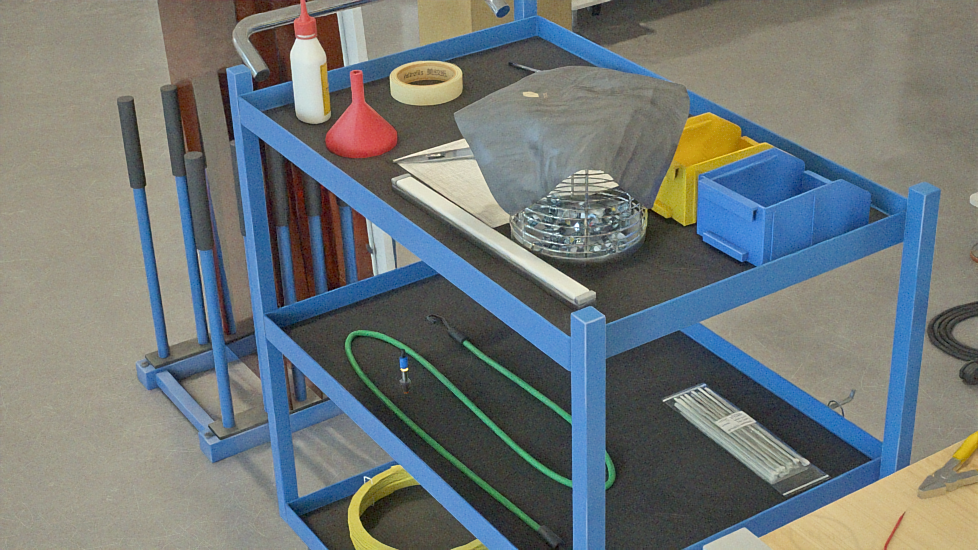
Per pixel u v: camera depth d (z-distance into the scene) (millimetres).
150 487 2819
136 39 4642
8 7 4904
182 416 3002
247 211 2254
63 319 3317
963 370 3001
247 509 2757
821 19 4595
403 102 2191
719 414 2101
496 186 1750
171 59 2873
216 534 2702
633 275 1773
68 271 3489
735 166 1834
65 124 4150
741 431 2053
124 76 4410
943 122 3983
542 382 2199
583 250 1823
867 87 4179
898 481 1447
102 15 4818
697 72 4300
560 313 1709
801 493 1927
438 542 2439
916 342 1885
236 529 2711
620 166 1709
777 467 2005
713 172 1817
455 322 2340
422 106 2180
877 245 1816
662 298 1729
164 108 2885
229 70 2159
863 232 1793
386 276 2417
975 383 2998
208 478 2836
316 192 2776
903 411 1926
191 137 2915
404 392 2187
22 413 3029
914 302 1853
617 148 1703
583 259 1787
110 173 3895
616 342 1650
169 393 3029
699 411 2107
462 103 2184
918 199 1796
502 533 1926
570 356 1625
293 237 2809
